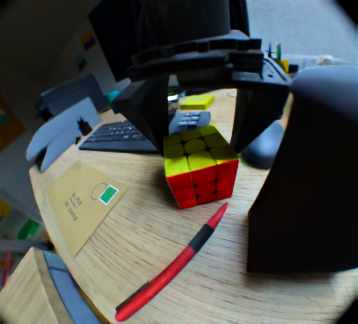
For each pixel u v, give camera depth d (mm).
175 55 57
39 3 224
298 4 138
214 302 57
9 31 280
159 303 64
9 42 356
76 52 629
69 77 847
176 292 68
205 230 91
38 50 555
